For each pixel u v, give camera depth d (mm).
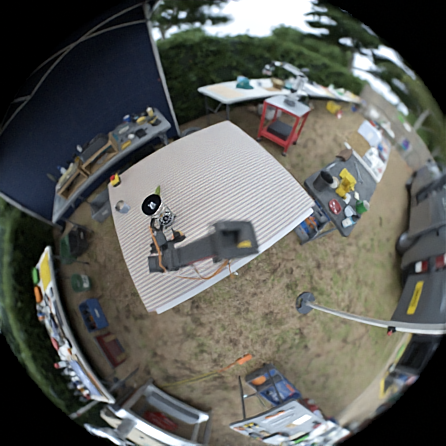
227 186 831
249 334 1169
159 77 979
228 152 923
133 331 1150
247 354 1075
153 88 1081
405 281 735
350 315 570
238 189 823
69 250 1278
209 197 810
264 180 842
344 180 811
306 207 782
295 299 1266
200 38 695
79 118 725
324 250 1417
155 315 1230
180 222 767
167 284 663
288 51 1121
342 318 1121
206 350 1112
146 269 687
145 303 627
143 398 728
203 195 815
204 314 1250
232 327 1202
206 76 1427
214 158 906
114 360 791
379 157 1031
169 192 830
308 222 1482
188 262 362
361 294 1181
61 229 1537
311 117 2343
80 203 1644
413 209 1048
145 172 894
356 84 2128
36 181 663
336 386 673
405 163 2359
